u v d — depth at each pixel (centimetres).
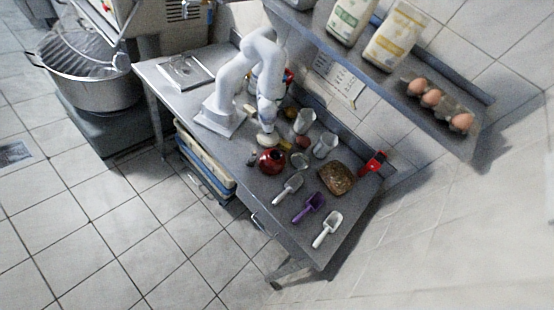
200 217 169.8
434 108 63.4
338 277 86.8
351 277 77.6
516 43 70.2
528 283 31.1
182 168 186.8
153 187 171.5
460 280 40.5
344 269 88.2
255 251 168.2
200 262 153.7
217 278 151.6
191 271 149.3
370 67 70.5
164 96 109.9
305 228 94.2
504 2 67.7
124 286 135.1
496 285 34.5
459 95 79.2
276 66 75.4
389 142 114.1
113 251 142.7
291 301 110.8
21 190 145.8
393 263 63.0
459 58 80.7
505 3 67.7
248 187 96.7
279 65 75.4
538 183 43.6
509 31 69.9
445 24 78.8
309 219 97.0
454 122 61.3
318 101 130.7
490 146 71.0
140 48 160.2
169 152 191.1
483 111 77.9
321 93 126.7
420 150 105.8
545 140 52.0
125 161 176.1
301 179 106.7
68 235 140.5
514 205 44.1
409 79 68.8
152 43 144.0
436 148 100.7
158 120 148.7
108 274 135.9
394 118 106.5
